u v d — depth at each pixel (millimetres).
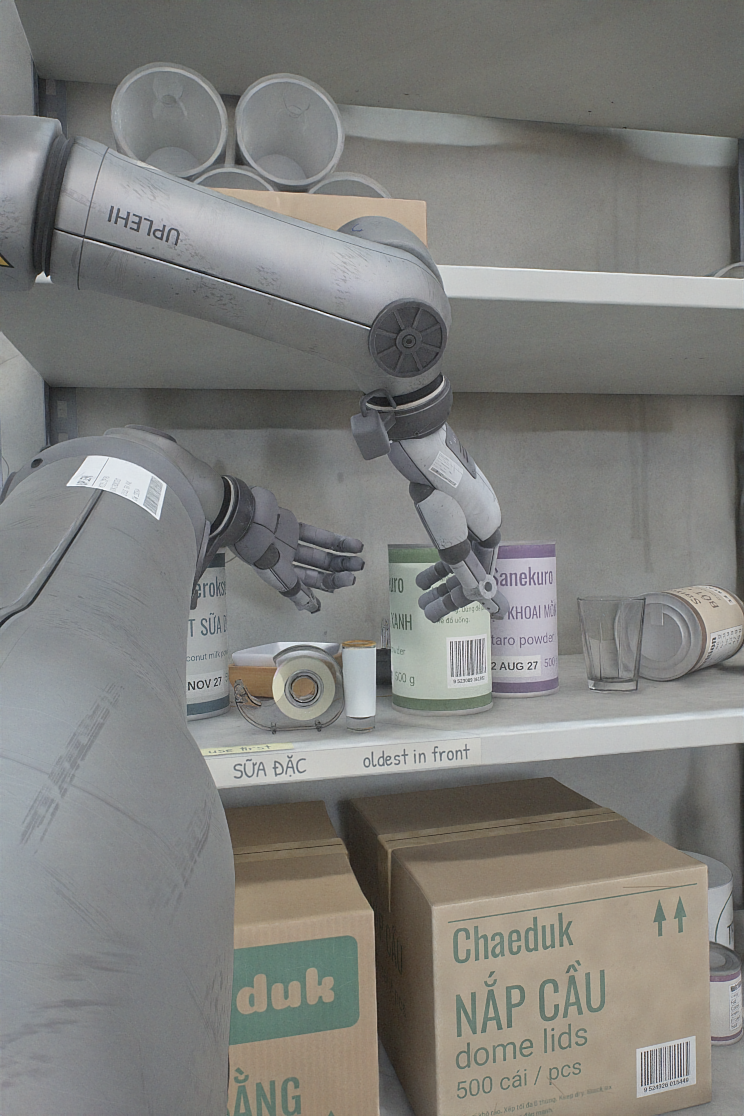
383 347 444
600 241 1187
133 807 115
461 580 608
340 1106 714
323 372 963
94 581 201
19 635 133
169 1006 97
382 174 1118
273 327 437
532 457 1169
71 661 132
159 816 119
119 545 243
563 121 1134
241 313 429
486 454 1155
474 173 1146
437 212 1135
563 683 924
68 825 103
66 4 864
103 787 113
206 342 808
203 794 136
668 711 761
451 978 729
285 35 926
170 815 122
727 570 1237
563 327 788
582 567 1188
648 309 734
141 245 398
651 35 945
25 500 278
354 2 873
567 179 1175
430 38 939
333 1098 712
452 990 729
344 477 1113
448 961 728
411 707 779
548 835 887
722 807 1241
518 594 844
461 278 684
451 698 767
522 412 1165
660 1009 784
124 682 139
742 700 802
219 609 802
